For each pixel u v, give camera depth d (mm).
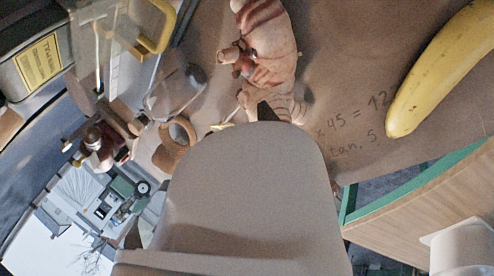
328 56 147
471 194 154
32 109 445
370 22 111
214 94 236
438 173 187
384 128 166
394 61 121
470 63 69
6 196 470
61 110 621
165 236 52
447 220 203
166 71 242
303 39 146
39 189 744
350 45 132
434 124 133
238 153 61
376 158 194
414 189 223
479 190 143
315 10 125
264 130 66
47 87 463
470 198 158
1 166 394
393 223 269
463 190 159
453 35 68
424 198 202
